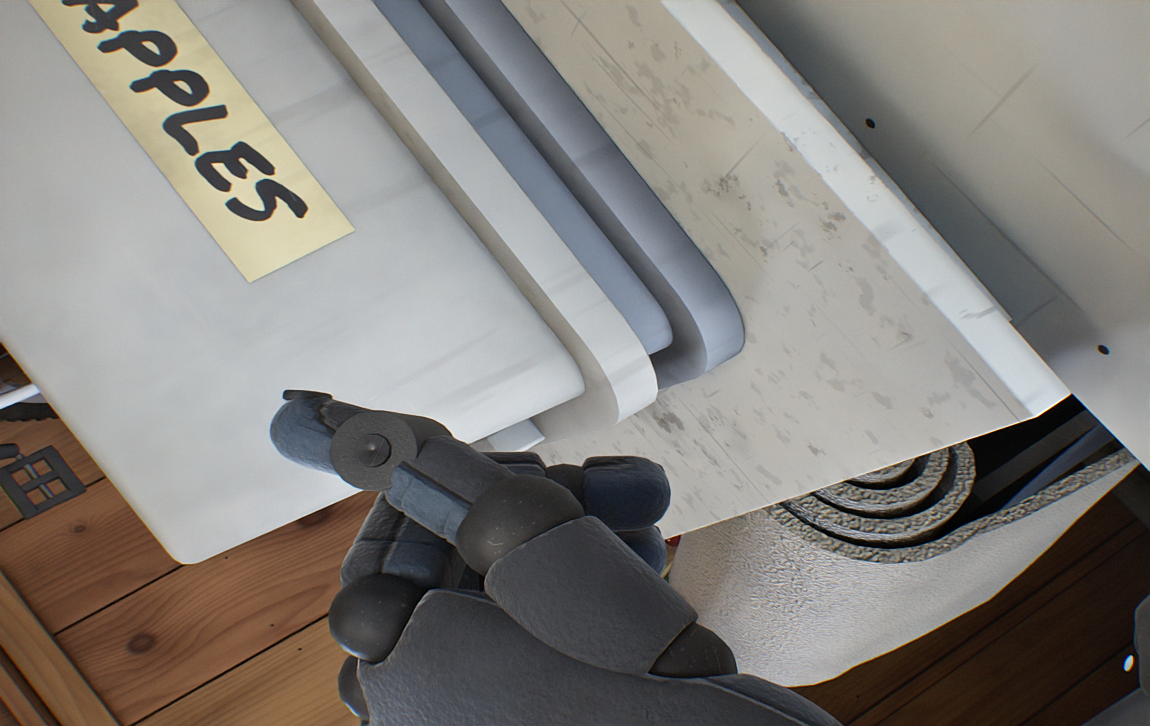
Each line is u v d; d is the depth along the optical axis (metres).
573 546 0.233
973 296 0.458
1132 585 2.206
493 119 0.574
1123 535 2.240
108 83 0.539
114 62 0.541
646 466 0.278
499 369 0.557
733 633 1.168
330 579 2.036
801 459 0.620
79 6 0.541
